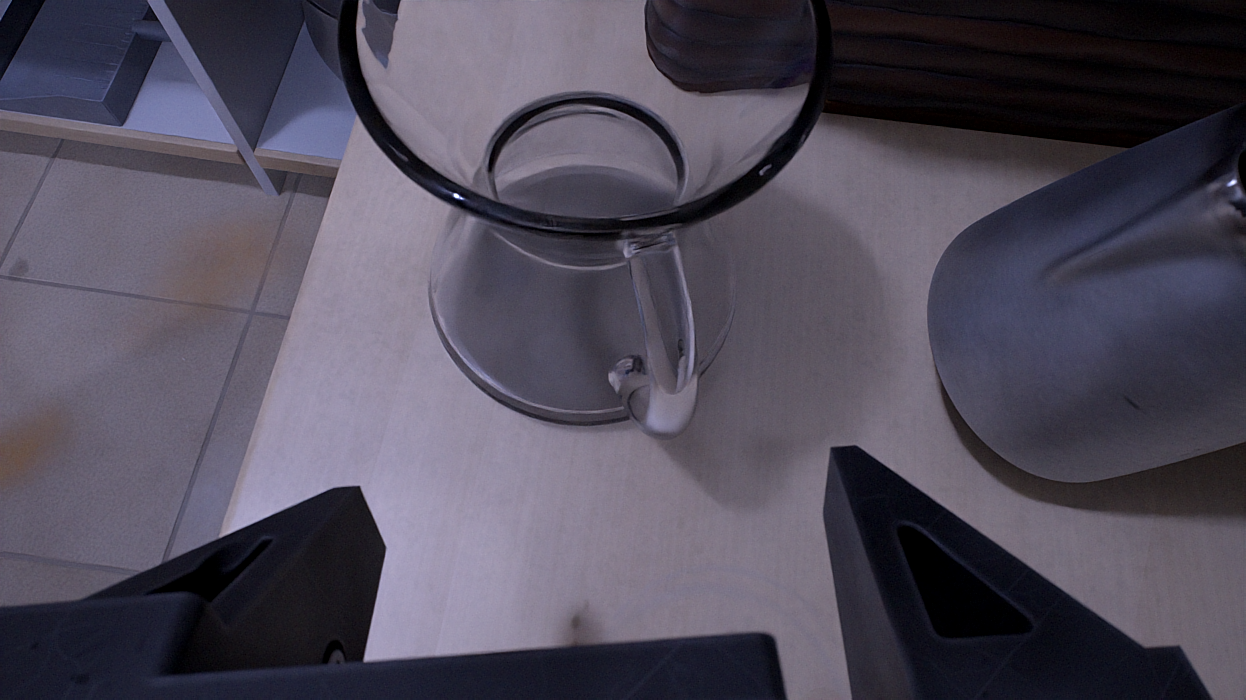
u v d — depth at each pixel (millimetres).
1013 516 220
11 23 1079
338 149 1037
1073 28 225
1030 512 221
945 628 115
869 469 121
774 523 215
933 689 93
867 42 239
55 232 1078
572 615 203
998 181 264
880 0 222
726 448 223
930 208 258
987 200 260
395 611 201
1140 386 168
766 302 241
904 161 264
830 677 201
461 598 203
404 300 234
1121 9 218
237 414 996
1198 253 153
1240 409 162
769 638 73
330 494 123
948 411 231
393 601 202
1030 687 92
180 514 947
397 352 228
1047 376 180
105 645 77
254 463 213
